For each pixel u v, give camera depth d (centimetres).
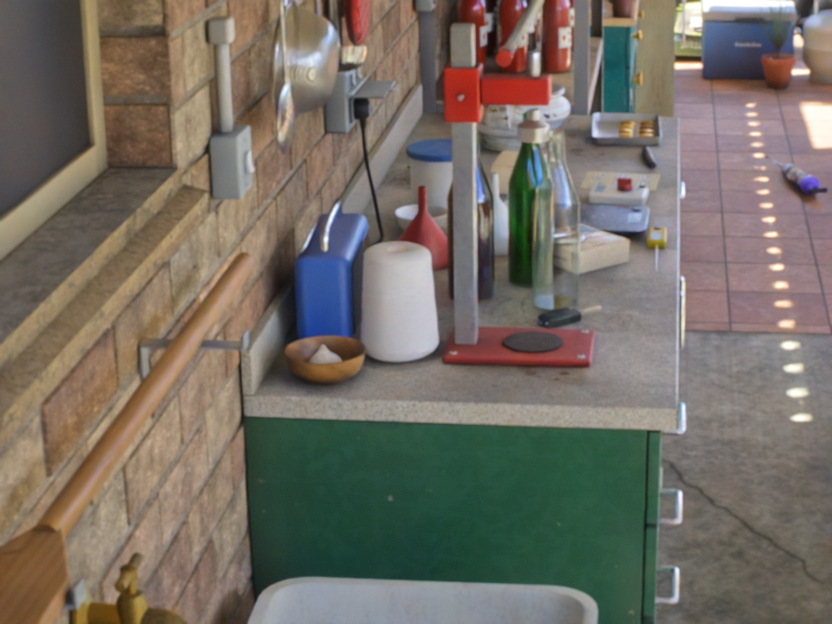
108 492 199.3
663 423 252.8
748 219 657.5
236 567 260.7
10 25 191.7
